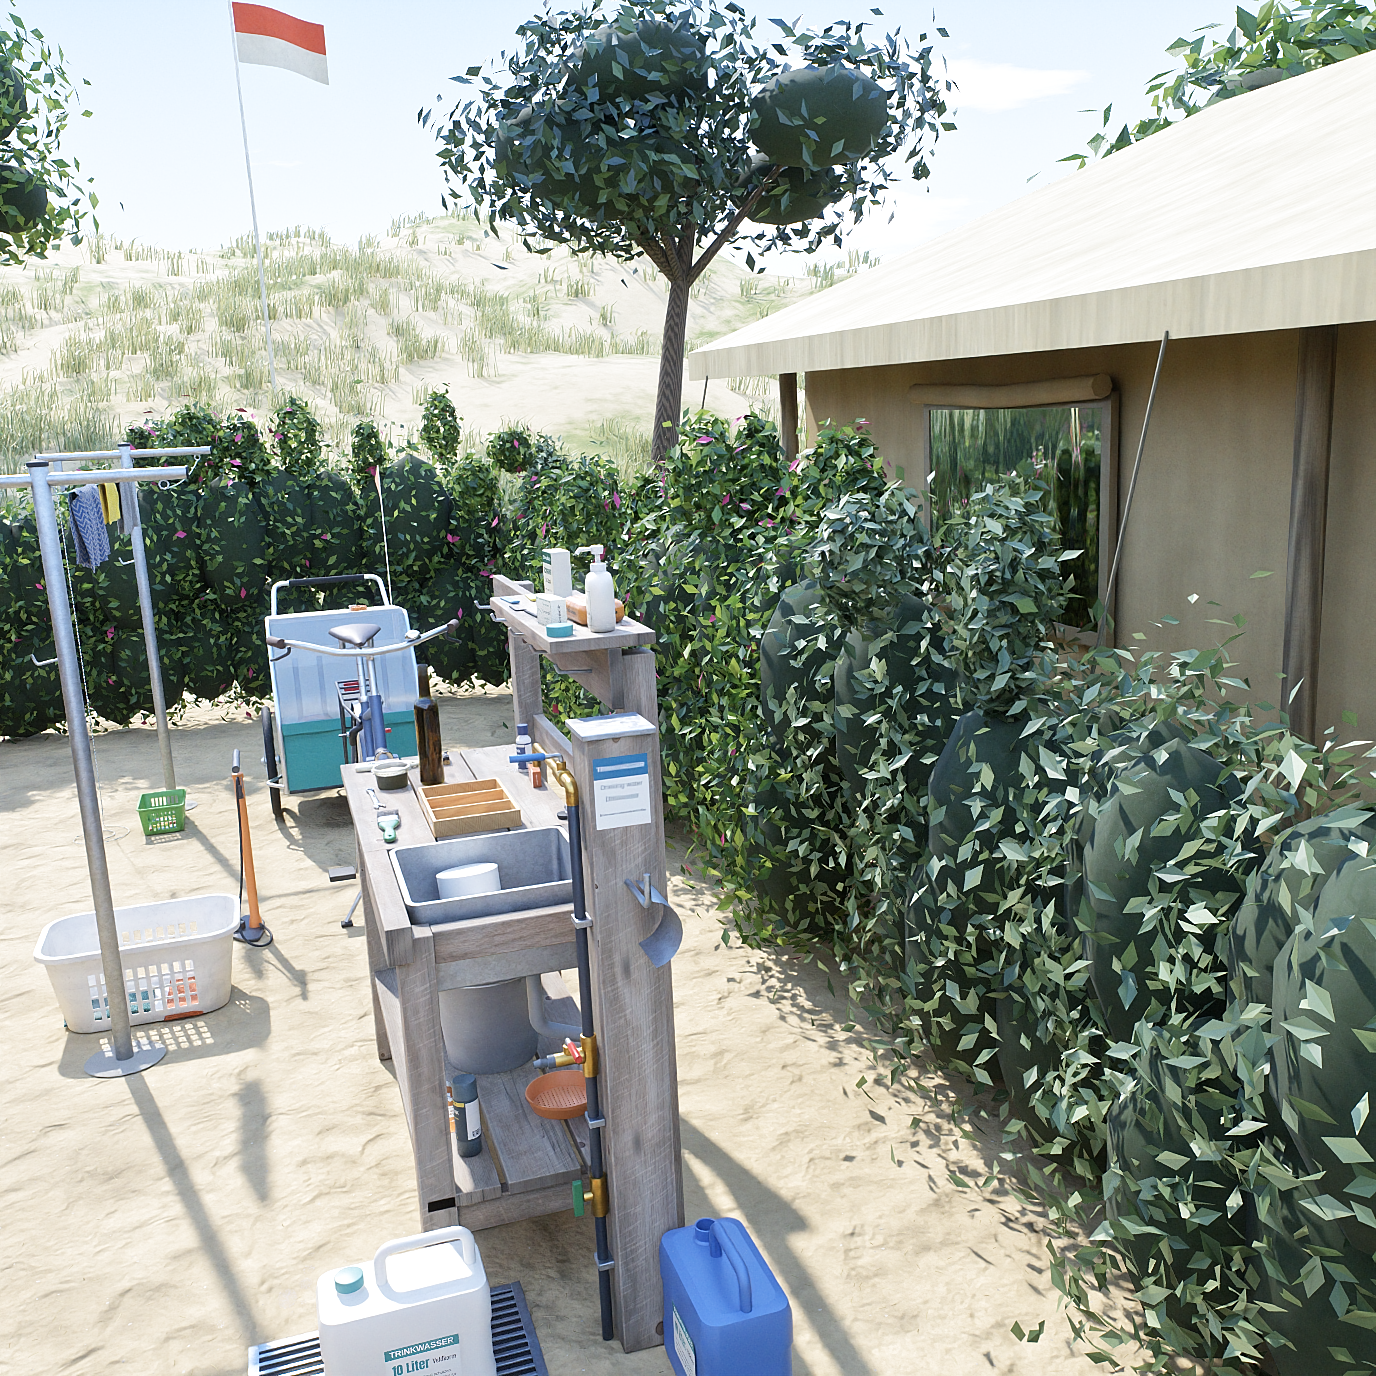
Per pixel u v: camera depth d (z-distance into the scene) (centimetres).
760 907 451.6
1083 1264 239.2
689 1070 371.5
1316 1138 191.1
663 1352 263.4
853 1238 295.3
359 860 372.8
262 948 472.2
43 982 452.6
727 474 470.0
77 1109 368.3
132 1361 268.9
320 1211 315.2
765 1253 291.6
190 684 794.8
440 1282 245.5
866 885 409.7
